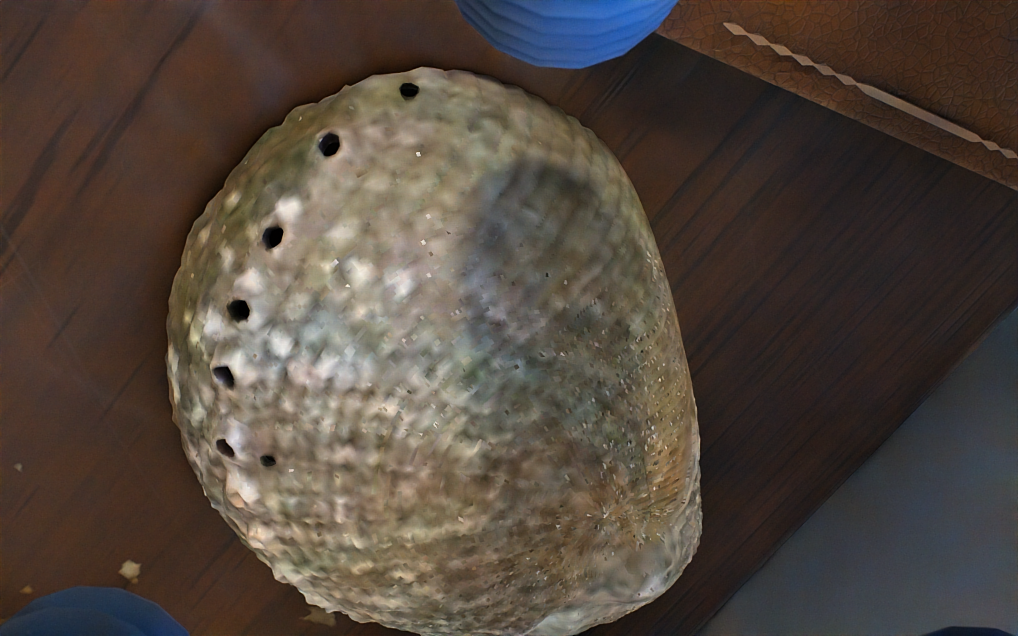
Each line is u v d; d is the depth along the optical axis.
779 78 0.153
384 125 0.150
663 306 0.163
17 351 0.161
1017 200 0.199
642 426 0.163
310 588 0.174
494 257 0.150
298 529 0.163
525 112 0.158
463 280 0.149
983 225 0.200
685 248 0.185
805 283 0.195
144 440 0.174
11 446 0.168
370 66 0.155
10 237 0.153
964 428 0.257
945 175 0.192
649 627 0.228
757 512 0.220
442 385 0.153
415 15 0.153
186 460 0.178
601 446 0.162
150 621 0.093
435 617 0.175
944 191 0.194
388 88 0.153
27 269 0.156
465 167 0.150
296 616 0.200
